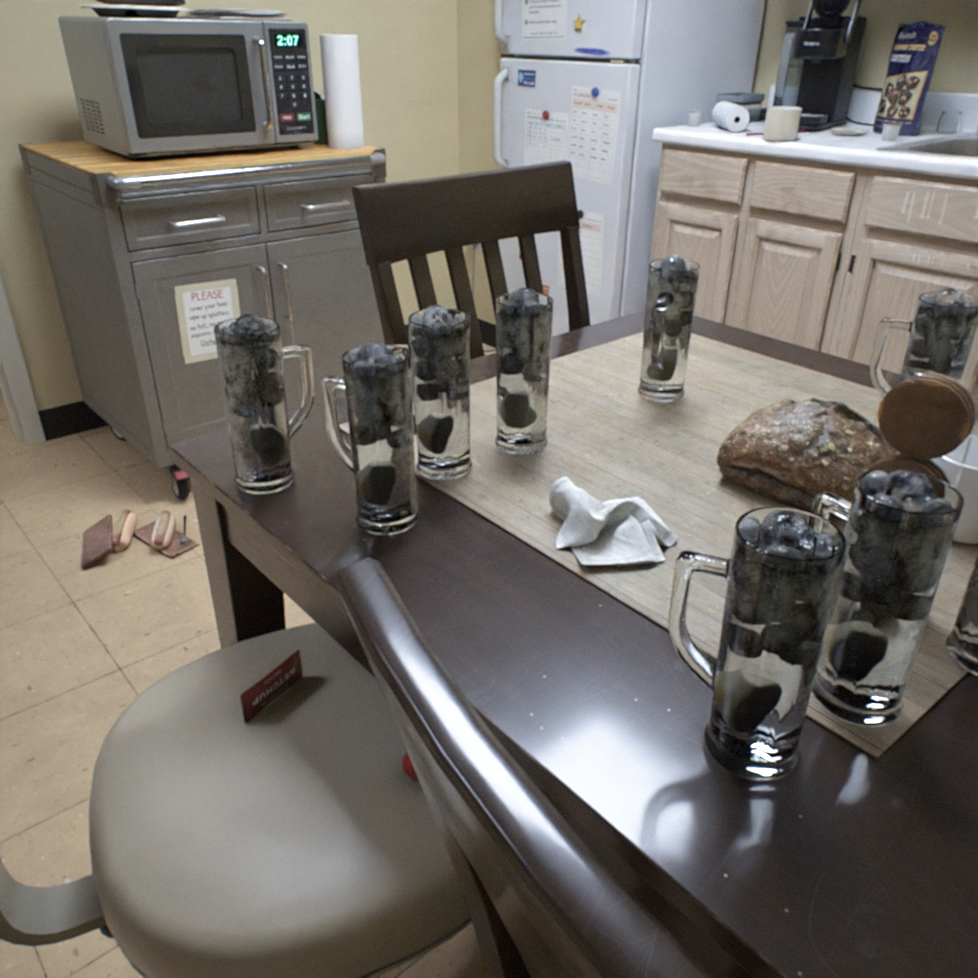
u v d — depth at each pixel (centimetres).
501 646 69.4
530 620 72.4
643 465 97.5
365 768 82.2
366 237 122.4
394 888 71.6
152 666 180.6
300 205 232.1
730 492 92.0
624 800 55.8
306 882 71.7
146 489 248.4
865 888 50.5
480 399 114.3
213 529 102.8
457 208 134.1
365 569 36.4
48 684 175.7
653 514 87.4
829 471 85.3
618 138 272.5
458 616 72.8
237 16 219.3
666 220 276.2
